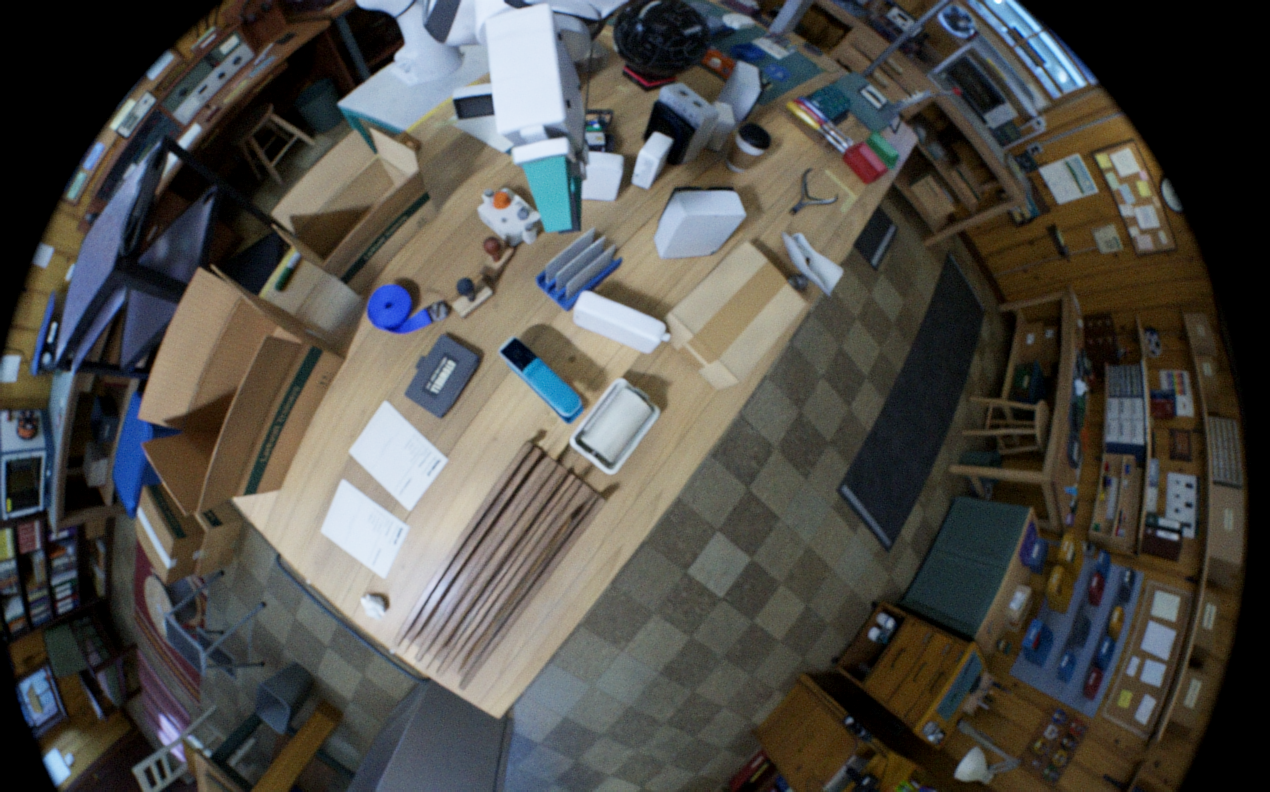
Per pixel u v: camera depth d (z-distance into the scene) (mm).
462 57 459
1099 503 911
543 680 1549
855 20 503
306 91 699
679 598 1596
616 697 1612
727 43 486
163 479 263
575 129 164
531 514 565
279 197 1031
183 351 279
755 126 439
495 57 101
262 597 1290
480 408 541
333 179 341
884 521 1736
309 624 1350
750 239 570
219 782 632
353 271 424
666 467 595
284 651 1335
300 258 445
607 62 470
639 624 1583
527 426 555
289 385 391
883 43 547
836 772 1178
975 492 1824
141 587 1065
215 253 885
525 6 86
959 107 608
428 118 440
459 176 478
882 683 1399
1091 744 430
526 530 567
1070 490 1022
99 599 792
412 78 444
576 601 598
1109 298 731
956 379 1747
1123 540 665
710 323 492
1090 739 451
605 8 103
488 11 87
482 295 503
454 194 483
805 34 976
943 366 1716
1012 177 711
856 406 1633
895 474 1717
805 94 538
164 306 505
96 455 662
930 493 1790
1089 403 1113
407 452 528
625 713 1631
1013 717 952
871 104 511
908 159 1373
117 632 979
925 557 1828
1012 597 1235
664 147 441
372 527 531
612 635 1570
